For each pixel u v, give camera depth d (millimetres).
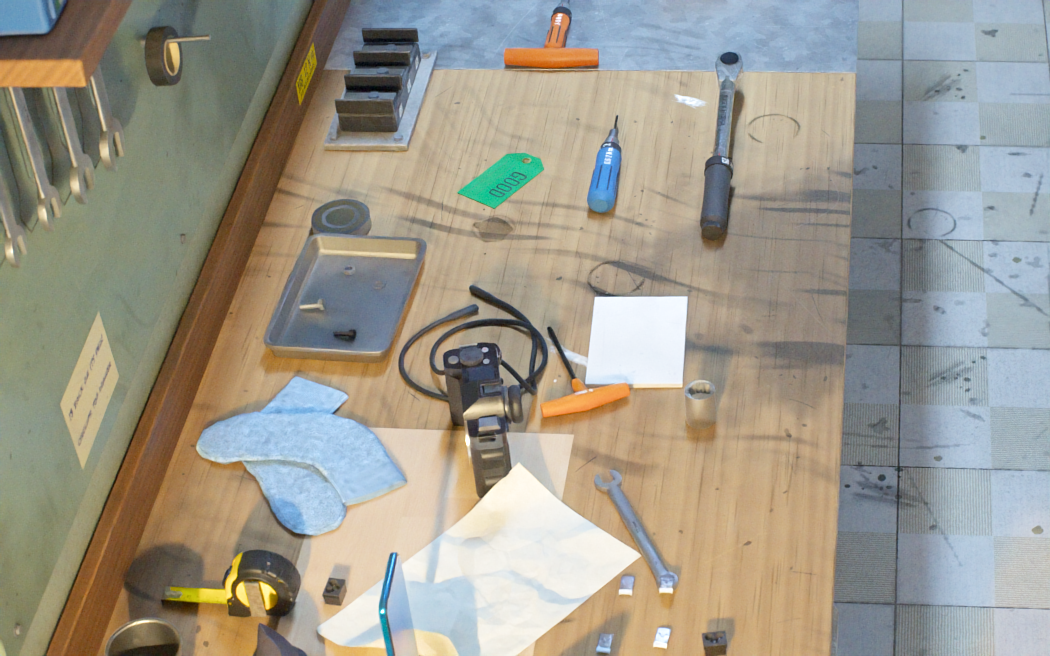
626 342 2329
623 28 2843
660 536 2104
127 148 2123
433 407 2283
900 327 3695
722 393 2260
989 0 4502
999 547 3267
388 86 2698
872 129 4165
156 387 2240
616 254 2462
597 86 2738
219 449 2245
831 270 2405
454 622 2035
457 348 2225
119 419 2176
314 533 2140
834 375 2266
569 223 2516
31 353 1890
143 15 2155
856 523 3337
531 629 2019
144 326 2187
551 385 2294
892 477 3409
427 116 2719
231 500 2197
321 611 2062
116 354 2107
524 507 2145
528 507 2145
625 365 2299
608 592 2051
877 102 4236
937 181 4015
